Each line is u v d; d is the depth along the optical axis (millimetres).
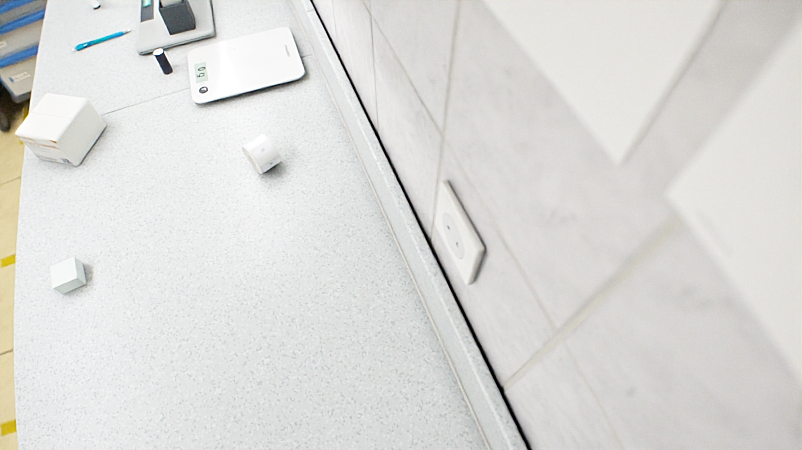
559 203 263
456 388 586
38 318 618
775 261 139
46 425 540
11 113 2050
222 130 811
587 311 275
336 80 756
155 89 866
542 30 221
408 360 604
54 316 620
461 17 303
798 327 136
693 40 143
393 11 433
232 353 604
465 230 412
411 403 576
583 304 275
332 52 776
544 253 301
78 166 765
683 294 189
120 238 691
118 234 695
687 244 178
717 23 134
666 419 226
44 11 1608
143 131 808
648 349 224
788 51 113
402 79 479
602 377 279
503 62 271
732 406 177
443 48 349
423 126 463
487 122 319
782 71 117
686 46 146
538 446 445
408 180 604
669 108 165
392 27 452
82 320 619
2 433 1297
